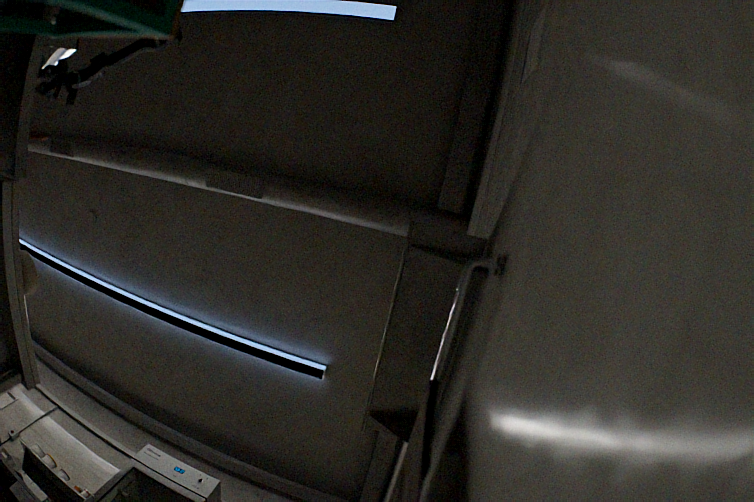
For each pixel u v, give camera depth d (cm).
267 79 250.8
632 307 26.9
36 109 303.5
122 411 333.4
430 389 96.5
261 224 273.8
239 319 294.9
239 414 317.8
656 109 27.6
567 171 52.5
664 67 26.1
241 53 250.1
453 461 77.6
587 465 25.7
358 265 266.0
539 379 43.8
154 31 58.4
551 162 62.6
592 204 40.5
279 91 251.0
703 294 18.2
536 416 40.7
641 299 25.8
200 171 241.6
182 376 322.8
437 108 234.4
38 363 352.2
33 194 325.8
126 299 309.6
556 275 48.1
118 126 283.1
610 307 30.8
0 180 73.6
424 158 242.7
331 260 269.0
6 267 79.8
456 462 74.3
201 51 255.3
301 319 283.5
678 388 18.1
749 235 14.6
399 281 123.5
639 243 28.0
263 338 294.0
